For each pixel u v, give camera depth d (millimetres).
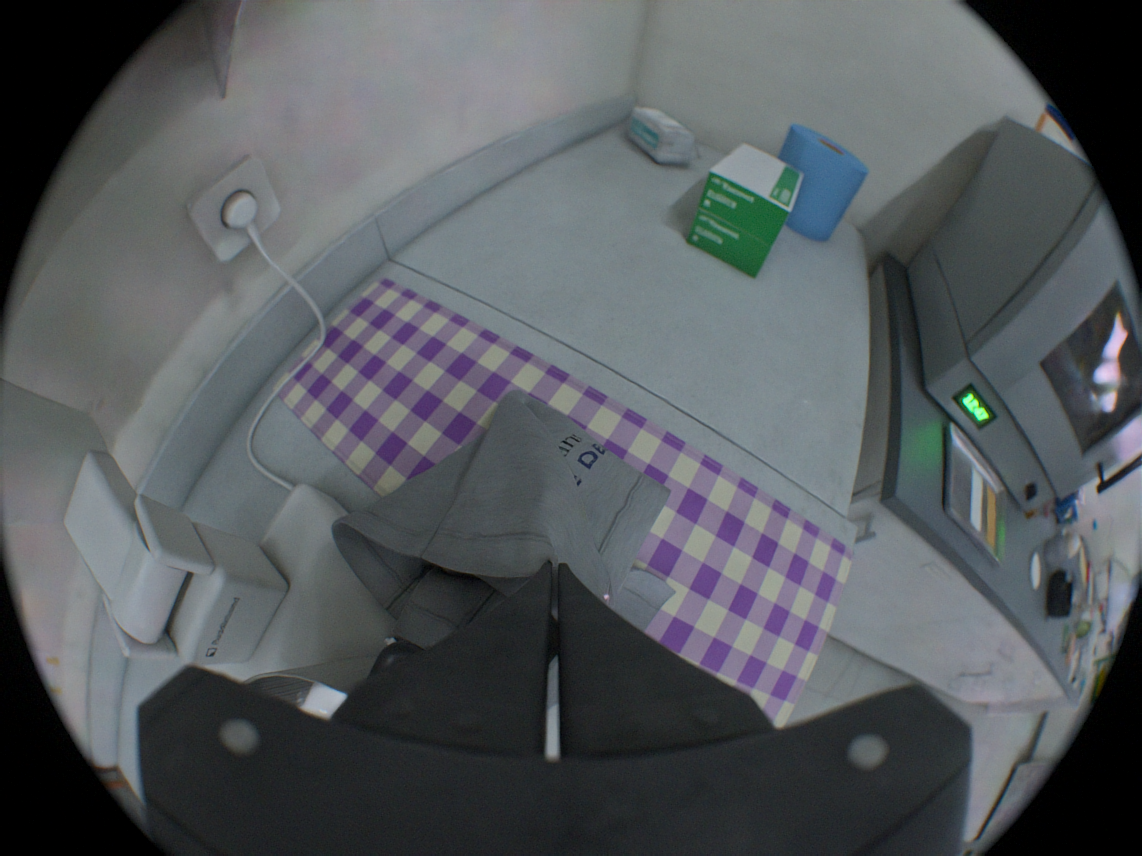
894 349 514
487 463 243
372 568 233
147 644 86
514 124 504
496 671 68
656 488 248
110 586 73
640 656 76
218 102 112
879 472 434
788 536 342
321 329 379
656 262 491
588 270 472
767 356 438
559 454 227
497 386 388
